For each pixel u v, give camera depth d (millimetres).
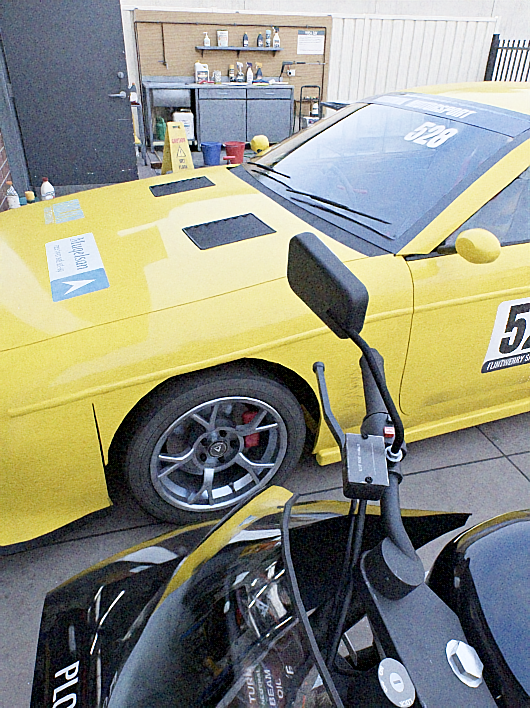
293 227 1922
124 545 1823
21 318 1564
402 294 1718
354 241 1844
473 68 9200
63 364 1447
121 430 1697
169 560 552
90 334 1489
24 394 1425
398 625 544
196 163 7291
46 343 1469
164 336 1503
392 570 550
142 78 7851
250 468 1841
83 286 1673
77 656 517
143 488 1689
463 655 546
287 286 1620
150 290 1621
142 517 1929
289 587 344
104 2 4415
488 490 2081
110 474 2114
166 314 1532
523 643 558
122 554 602
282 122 8105
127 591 540
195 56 7893
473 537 677
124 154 5014
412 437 2101
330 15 8124
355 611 596
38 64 4475
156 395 1610
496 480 2129
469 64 9166
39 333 1499
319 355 1684
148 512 1758
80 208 2346
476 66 9197
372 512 658
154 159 7460
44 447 1494
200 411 1760
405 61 8837
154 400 1600
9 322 1556
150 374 1501
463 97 2267
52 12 4340
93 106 4746
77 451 1539
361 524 599
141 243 1904
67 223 2171
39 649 553
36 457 1504
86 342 1476
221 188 2378
